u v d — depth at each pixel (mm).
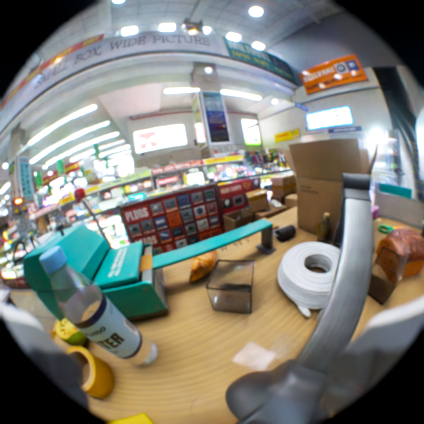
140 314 191
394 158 1647
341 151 226
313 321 141
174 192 1570
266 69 3450
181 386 72
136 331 118
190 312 222
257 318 188
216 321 197
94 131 4703
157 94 3958
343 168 243
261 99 5706
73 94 1590
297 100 4810
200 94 3138
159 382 73
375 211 328
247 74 3564
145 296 190
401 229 119
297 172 399
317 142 278
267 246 382
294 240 398
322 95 3487
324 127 4254
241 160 3518
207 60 2770
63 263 67
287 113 5763
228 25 2327
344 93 2490
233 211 1958
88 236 227
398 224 211
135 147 5591
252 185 2003
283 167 2268
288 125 6073
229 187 1854
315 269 256
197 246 305
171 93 4240
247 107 6859
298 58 3143
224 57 2764
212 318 204
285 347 117
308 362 50
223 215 1816
